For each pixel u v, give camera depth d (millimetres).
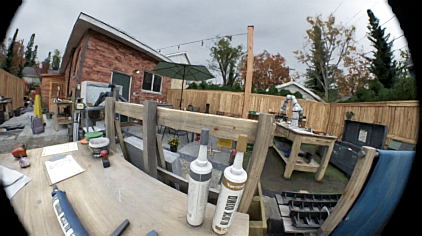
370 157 152
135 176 375
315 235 225
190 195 203
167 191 335
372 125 906
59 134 1521
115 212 196
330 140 1110
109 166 382
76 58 2360
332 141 1095
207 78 3816
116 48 2935
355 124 1401
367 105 1405
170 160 639
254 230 316
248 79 1488
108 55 2743
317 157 2018
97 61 2457
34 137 920
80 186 221
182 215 247
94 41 2171
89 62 2229
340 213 183
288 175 1372
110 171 357
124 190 287
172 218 231
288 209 429
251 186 311
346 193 196
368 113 1368
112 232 138
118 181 319
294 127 1735
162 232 182
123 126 3335
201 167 200
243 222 229
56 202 99
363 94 1953
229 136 397
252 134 366
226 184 179
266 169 1695
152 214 230
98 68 2547
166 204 277
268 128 289
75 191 192
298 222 308
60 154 309
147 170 495
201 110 5396
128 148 813
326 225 207
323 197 426
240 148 180
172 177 560
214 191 468
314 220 300
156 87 6262
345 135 1701
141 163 788
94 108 1822
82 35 2080
